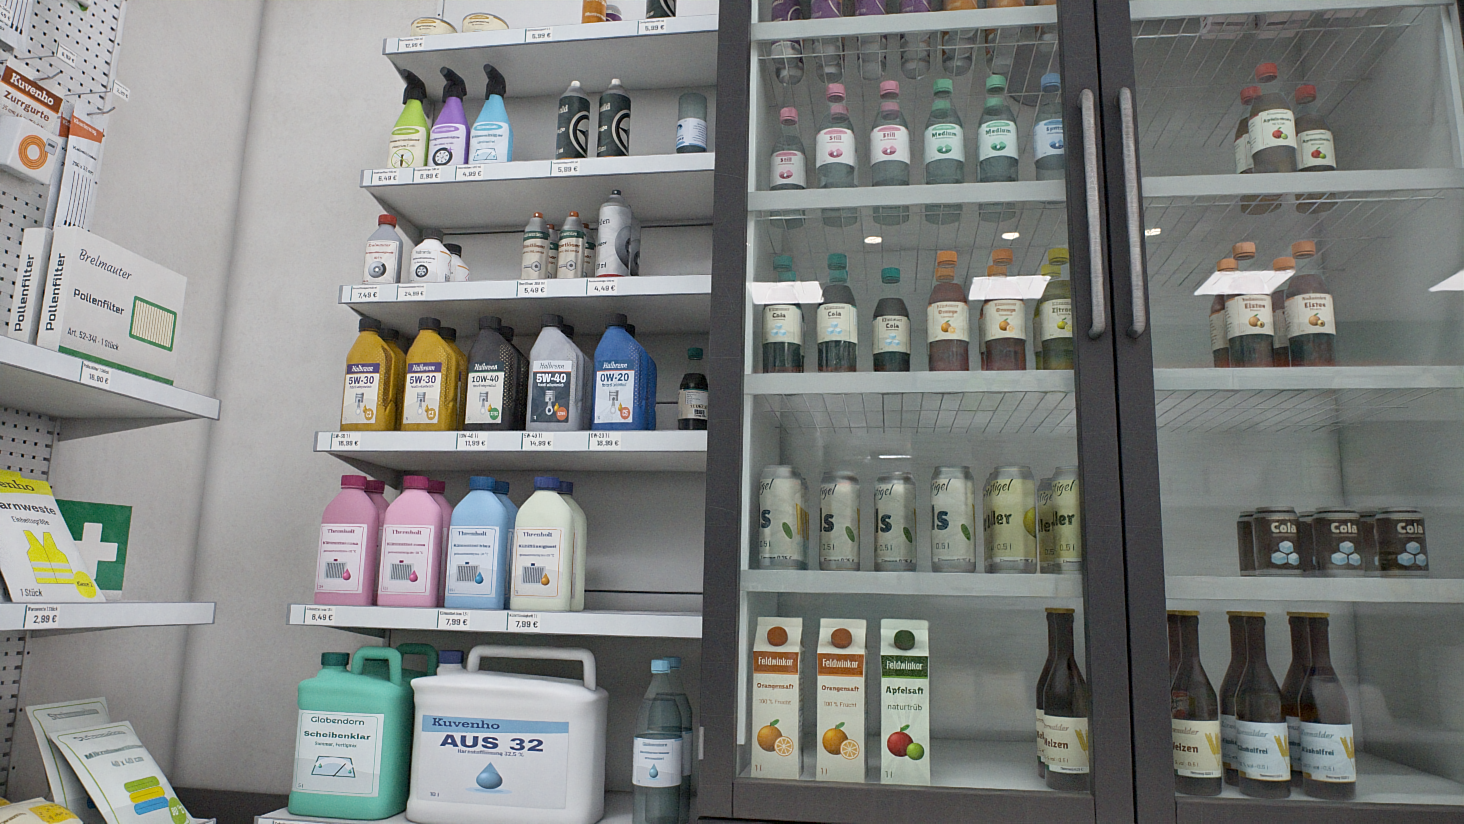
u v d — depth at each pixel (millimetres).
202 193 2344
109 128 2055
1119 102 1466
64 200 1725
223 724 2228
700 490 2100
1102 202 1477
